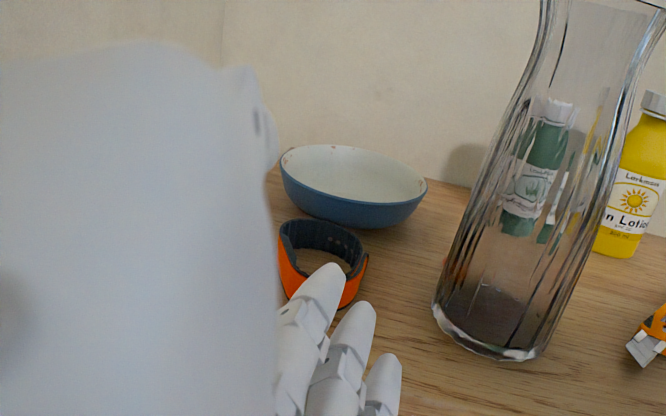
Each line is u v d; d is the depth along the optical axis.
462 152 0.503
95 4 0.294
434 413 0.221
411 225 0.398
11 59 0.238
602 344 0.278
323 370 0.121
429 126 0.500
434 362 0.245
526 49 0.443
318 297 0.128
